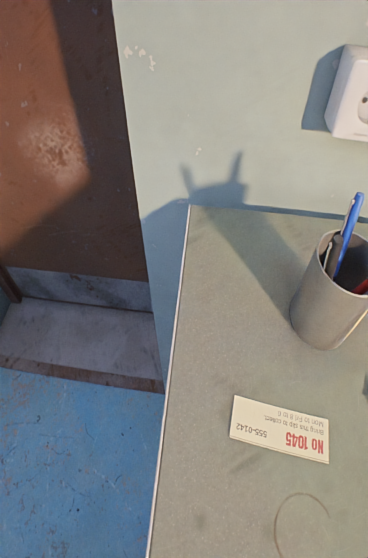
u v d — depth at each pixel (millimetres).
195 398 316
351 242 316
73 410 1216
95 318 1452
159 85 385
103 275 1278
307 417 303
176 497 267
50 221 1077
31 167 911
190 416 306
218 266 412
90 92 725
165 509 261
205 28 331
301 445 289
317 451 285
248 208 513
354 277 335
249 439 293
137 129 434
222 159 453
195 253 424
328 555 238
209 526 254
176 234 580
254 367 334
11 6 593
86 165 886
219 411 309
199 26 330
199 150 447
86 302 1453
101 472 1093
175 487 271
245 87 373
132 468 1102
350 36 313
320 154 424
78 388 1267
